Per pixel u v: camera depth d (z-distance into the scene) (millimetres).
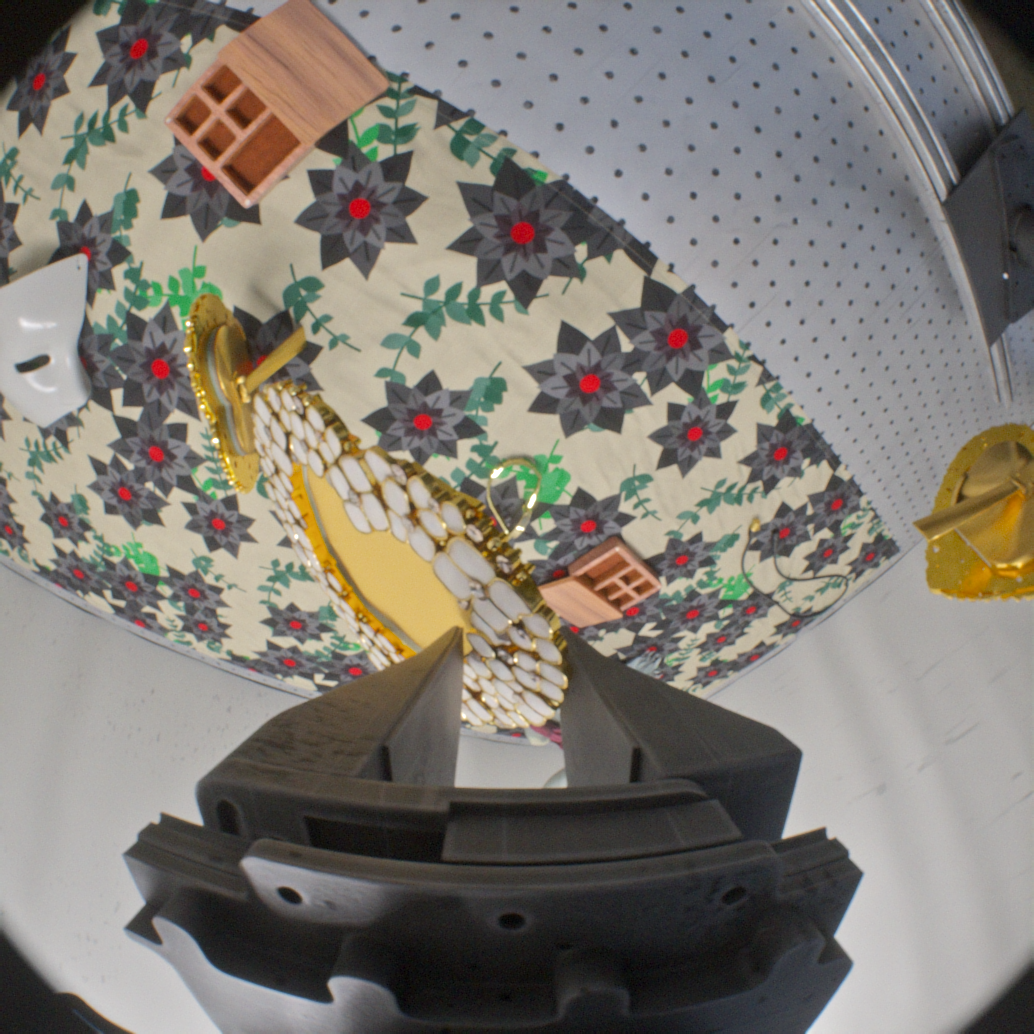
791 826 584
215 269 260
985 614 471
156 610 487
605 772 70
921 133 197
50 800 286
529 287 312
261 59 158
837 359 374
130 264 235
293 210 247
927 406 422
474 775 751
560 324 334
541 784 819
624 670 88
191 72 157
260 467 378
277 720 58
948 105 190
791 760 50
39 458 314
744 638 692
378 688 76
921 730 491
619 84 217
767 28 179
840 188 264
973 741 415
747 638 694
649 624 616
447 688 97
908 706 525
